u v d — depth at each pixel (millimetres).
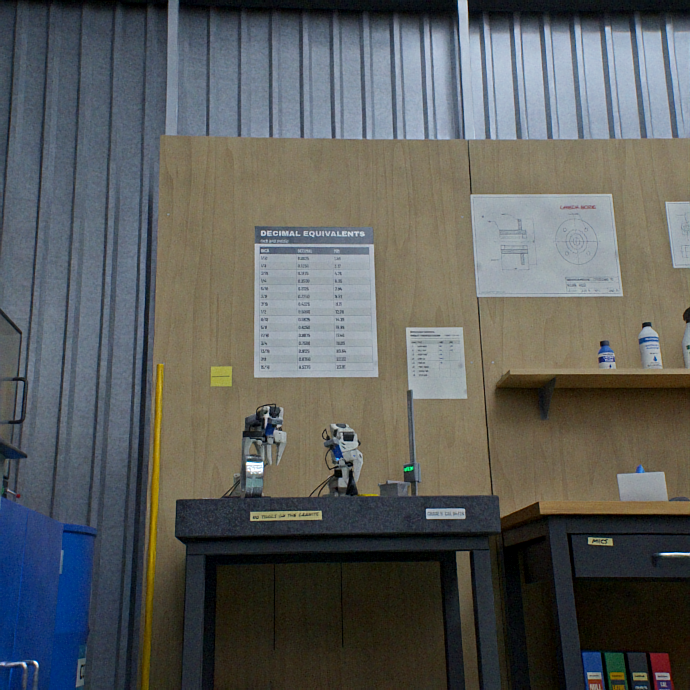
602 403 3366
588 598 3161
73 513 3298
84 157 3688
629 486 2645
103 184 3677
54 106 3749
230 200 3511
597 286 3499
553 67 3945
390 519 2540
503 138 3850
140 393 3416
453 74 3914
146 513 3150
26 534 2086
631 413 3361
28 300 3517
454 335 3407
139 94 3803
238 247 3457
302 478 3216
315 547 2534
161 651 3026
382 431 3283
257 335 3359
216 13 3915
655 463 3313
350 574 3132
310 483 3213
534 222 3562
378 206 3543
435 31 3979
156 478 3013
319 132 3806
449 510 2557
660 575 2561
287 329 3373
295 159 3579
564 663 2466
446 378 3356
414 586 3134
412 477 2997
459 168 3611
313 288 3427
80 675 2668
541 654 3098
